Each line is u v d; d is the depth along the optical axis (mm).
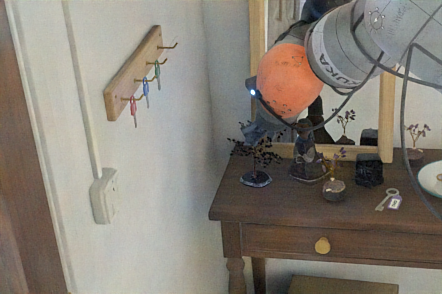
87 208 1316
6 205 1052
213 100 2107
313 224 1811
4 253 1075
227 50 2027
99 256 1378
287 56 1536
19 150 1080
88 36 1289
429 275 2251
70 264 1242
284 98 1546
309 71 1529
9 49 1041
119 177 1371
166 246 1768
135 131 1532
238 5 1960
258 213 1834
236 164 2026
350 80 1412
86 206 1311
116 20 1408
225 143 2166
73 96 1241
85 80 1256
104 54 1359
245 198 1891
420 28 1165
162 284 1751
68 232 1218
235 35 2002
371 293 2174
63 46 1197
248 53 2019
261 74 1557
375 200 1846
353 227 1794
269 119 1675
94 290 1315
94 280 1312
